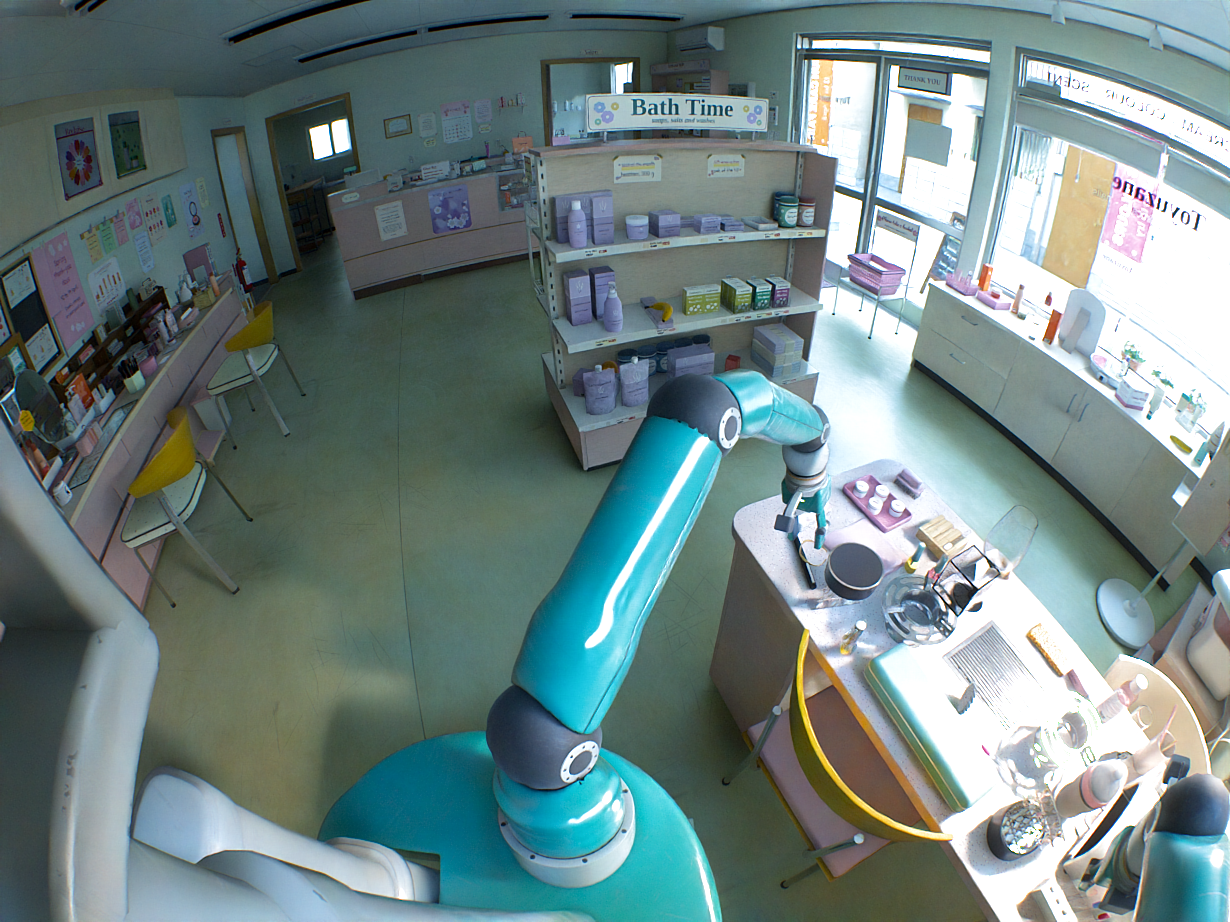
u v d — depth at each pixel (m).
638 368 2.058
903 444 2.390
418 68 4.337
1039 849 0.450
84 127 1.011
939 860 0.965
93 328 1.597
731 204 2.018
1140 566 1.655
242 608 1.611
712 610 1.701
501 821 0.458
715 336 2.430
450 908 0.130
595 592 0.414
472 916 0.135
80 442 1.175
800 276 2.288
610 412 2.113
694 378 0.476
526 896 0.416
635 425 2.130
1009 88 1.909
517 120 5.235
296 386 2.944
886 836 0.554
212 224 3.199
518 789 0.407
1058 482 2.135
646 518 0.432
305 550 1.872
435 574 1.811
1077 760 0.502
